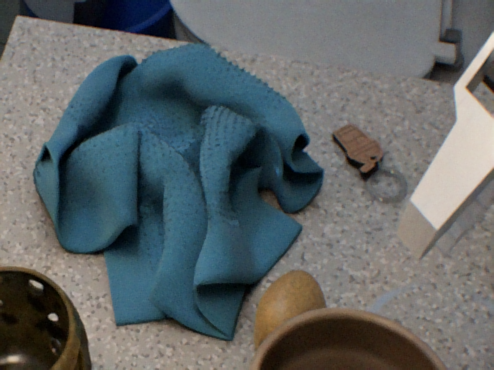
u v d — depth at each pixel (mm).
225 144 823
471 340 797
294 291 756
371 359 678
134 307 816
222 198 812
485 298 818
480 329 802
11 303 772
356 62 1719
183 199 811
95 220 853
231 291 809
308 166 862
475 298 819
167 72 902
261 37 1754
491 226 858
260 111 864
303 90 950
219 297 805
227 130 832
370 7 1787
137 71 921
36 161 888
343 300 820
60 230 853
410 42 1740
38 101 948
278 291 759
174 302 802
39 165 876
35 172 879
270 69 966
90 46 987
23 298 769
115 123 926
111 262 841
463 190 576
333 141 914
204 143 838
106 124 926
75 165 855
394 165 897
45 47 988
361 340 676
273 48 1741
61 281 835
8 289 765
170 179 819
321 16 1776
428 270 834
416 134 917
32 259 848
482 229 857
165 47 985
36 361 781
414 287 826
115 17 2412
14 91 956
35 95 952
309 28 1762
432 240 584
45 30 1001
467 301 817
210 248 793
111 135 839
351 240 853
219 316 800
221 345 799
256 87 869
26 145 918
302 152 871
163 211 822
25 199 884
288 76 960
